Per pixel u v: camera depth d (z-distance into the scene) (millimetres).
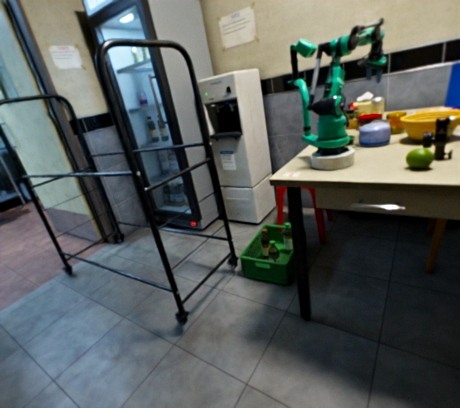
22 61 1868
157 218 2569
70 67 1986
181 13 1888
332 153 938
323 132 923
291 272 1525
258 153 2082
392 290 1335
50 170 2379
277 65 1958
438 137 821
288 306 1369
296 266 1159
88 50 2082
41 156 2361
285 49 1883
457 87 1154
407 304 1245
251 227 2188
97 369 1247
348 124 1349
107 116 2240
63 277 2043
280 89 2011
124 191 2424
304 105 1049
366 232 1821
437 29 1429
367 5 1544
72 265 2185
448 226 1711
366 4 1545
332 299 1356
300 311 1261
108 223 2317
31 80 1909
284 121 2098
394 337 1113
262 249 1712
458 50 1413
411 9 1452
